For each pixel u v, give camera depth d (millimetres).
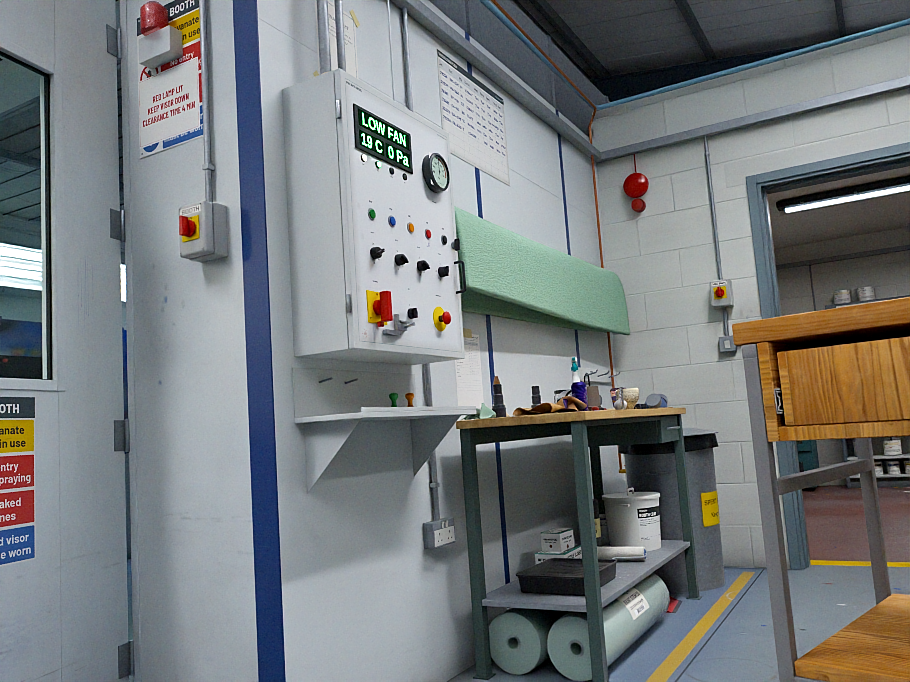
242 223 2133
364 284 2095
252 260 2105
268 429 2036
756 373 1181
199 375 2188
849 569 3930
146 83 2382
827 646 1186
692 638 2911
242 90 2166
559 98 4488
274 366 2057
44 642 1984
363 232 2119
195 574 2146
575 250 4220
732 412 4240
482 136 3345
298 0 2332
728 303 4205
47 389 2067
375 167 2209
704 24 8230
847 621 2996
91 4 2371
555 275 3603
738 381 4234
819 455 8143
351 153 2113
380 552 2369
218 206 2145
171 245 2282
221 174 2195
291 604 2010
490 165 3382
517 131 3701
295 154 2172
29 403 2015
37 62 2147
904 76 3925
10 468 1943
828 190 6323
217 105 2221
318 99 2142
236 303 2133
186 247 2124
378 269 2162
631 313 4560
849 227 7707
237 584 2065
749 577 3903
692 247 4405
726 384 4265
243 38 2177
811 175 4112
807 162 4127
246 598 2046
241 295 2125
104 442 2241
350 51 2540
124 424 2317
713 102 4398
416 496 2578
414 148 2413
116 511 2257
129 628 3723
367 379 2408
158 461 2251
